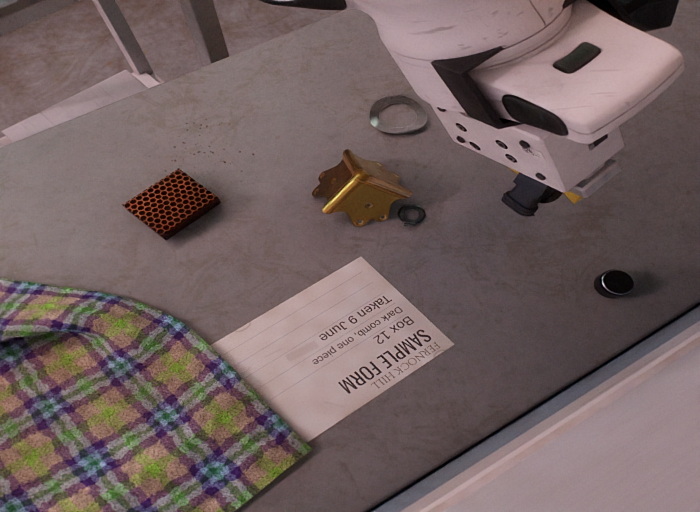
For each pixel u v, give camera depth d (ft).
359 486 1.532
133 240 1.830
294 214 1.880
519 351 1.697
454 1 0.926
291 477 1.538
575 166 1.247
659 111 2.087
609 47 1.003
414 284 1.783
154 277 1.777
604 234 1.869
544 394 1.645
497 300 1.765
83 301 1.690
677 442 0.797
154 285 1.766
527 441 1.202
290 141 2.003
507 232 1.866
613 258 1.832
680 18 2.288
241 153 1.978
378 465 1.555
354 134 2.020
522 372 1.671
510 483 1.058
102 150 1.973
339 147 1.995
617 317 1.748
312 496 1.519
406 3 0.939
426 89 1.127
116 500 1.488
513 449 1.202
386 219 1.869
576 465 0.947
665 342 1.524
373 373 1.661
